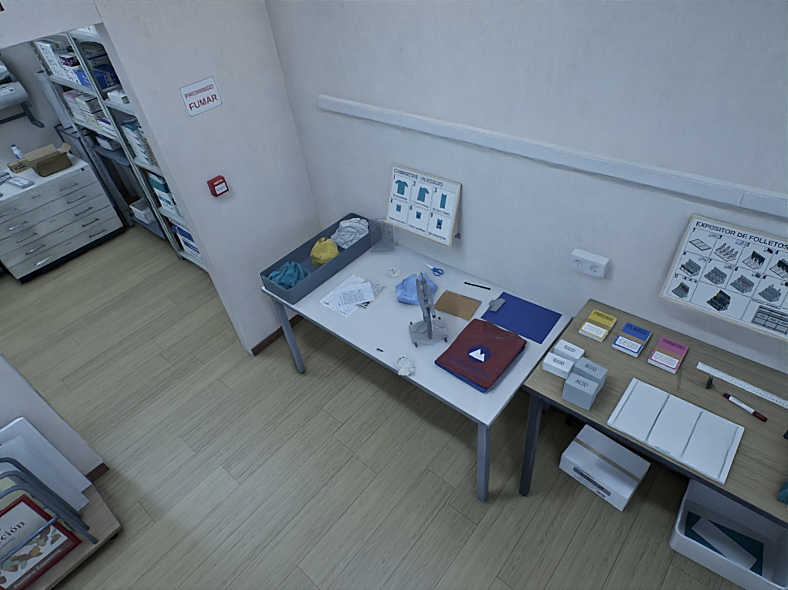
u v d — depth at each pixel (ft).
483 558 7.306
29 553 7.285
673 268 5.724
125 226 16.198
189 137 8.032
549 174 6.423
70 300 13.368
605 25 5.005
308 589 7.236
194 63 7.657
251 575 7.469
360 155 8.779
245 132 8.787
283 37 8.368
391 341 7.549
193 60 7.628
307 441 9.172
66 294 13.603
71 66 11.789
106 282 13.842
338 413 9.582
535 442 6.913
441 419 9.229
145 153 11.601
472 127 6.781
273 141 9.314
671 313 6.383
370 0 6.752
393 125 7.810
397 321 7.874
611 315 6.811
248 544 7.831
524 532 7.526
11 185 13.684
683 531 7.287
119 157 13.456
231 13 7.811
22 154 14.604
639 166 5.484
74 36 10.236
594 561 7.118
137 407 10.236
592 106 5.554
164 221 13.596
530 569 7.127
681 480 7.879
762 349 5.838
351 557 7.515
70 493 8.068
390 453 8.798
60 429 8.184
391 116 7.546
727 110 4.720
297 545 7.738
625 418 5.524
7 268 14.100
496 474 8.286
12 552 6.780
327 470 8.674
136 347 11.647
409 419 9.304
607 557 7.140
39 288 13.967
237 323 10.409
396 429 9.166
